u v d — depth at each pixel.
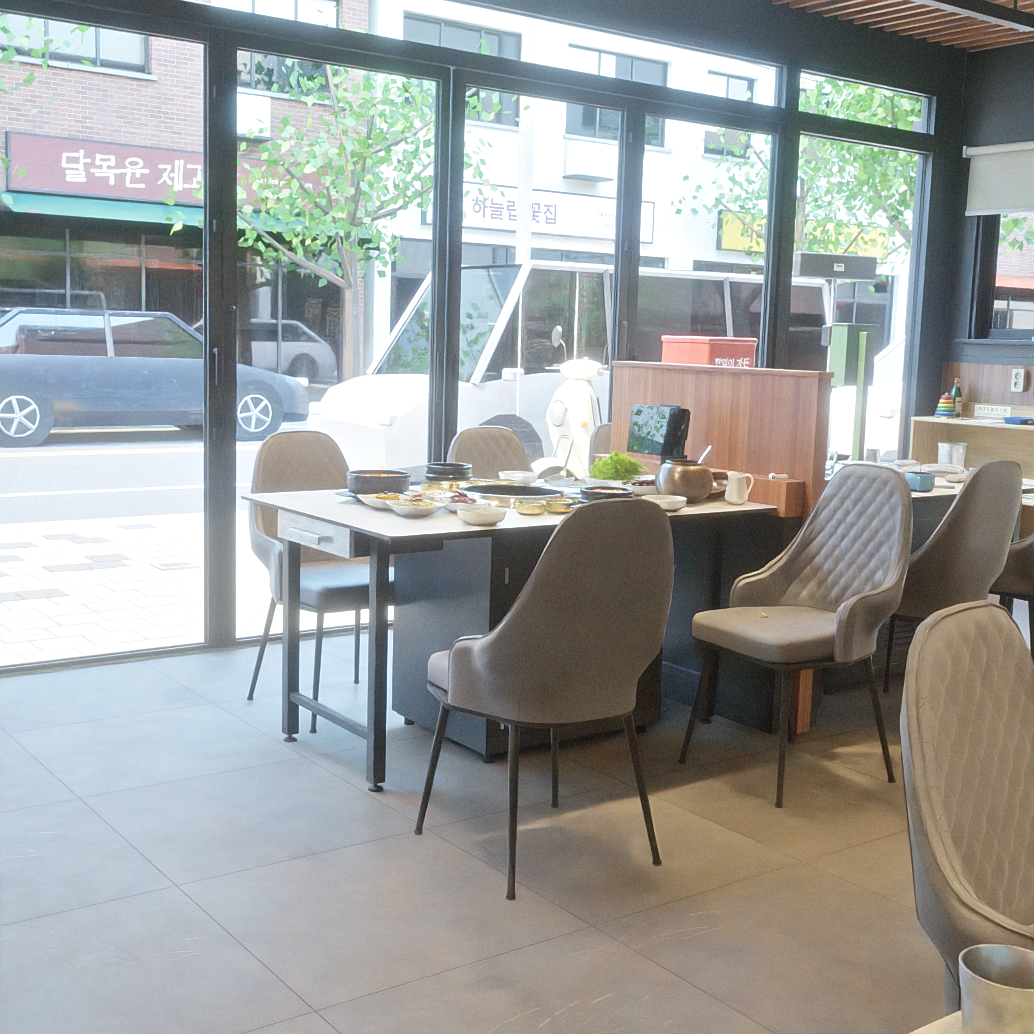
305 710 4.353
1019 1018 0.931
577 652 2.937
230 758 3.850
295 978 2.565
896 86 6.990
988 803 1.798
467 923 2.826
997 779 1.824
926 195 7.263
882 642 4.838
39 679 4.627
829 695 4.735
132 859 3.107
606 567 2.911
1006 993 0.929
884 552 3.798
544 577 2.841
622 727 4.132
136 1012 2.420
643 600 2.996
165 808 3.439
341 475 4.583
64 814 3.375
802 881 3.099
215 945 2.690
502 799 3.581
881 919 2.907
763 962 2.690
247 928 2.771
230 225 4.923
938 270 7.378
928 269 7.318
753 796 3.665
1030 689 1.908
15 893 2.904
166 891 2.938
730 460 4.428
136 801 3.482
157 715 4.247
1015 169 7.057
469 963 2.647
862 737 4.243
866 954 2.739
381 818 3.415
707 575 4.282
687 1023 2.441
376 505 3.766
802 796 3.677
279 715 4.288
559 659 2.916
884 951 2.755
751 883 3.078
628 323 6.113
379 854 3.181
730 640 3.686
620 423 4.868
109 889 2.939
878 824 3.481
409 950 2.695
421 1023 2.413
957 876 1.629
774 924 2.866
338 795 3.573
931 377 7.462
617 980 2.596
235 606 5.131
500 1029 2.400
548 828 3.382
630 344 6.136
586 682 2.976
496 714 3.006
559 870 3.119
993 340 7.195
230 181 4.902
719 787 3.730
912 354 7.391
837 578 3.935
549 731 3.959
